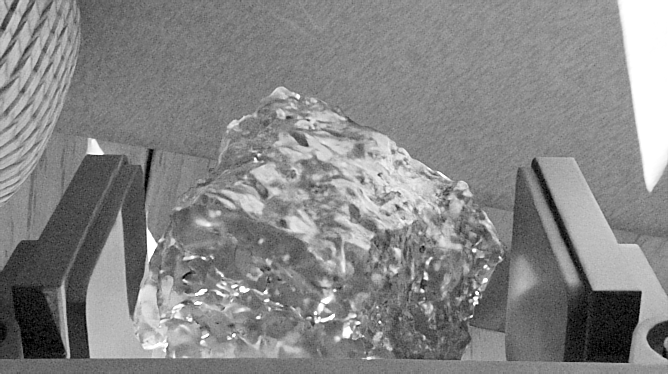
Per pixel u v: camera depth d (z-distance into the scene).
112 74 0.338
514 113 0.336
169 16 0.321
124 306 0.140
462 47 0.321
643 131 0.337
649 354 0.110
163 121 0.350
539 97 0.331
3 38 0.265
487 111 0.336
